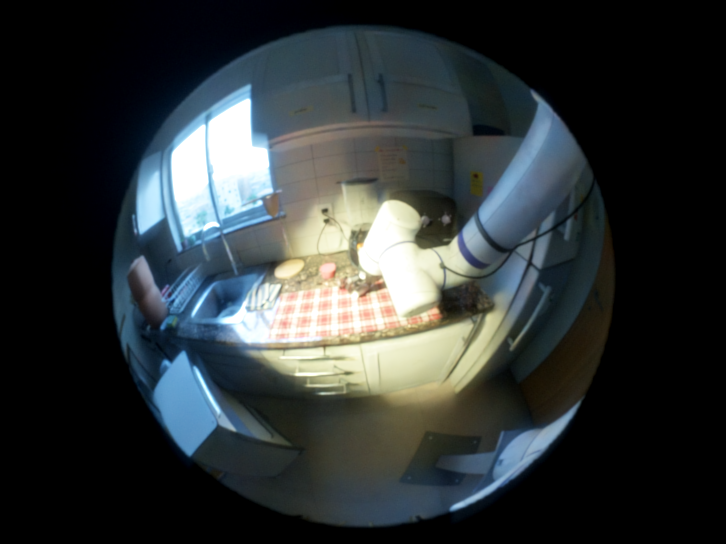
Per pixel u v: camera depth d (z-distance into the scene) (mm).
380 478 524
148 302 418
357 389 877
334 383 800
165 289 709
